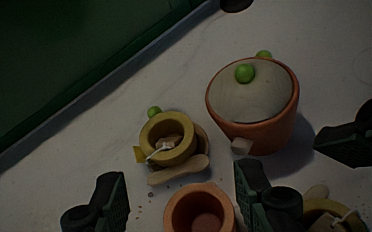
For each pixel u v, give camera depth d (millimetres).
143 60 460
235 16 451
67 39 404
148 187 359
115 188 174
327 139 181
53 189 394
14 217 391
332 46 381
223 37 438
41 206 387
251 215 158
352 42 376
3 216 396
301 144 333
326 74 365
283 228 133
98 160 396
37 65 403
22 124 436
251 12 445
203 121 381
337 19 398
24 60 391
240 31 434
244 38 426
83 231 147
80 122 436
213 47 434
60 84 433
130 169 377
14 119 427
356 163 184
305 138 335
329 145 180
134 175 371
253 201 156
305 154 327
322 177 311
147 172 368
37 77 411
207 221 311
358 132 164
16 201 401
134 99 429
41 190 399
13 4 350
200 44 444
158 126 355
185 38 458
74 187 387
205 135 357
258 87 278
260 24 430
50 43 396
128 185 367
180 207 301
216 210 304
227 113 288
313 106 350
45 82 421
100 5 401
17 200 402
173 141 334
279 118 278
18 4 354
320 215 267
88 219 151
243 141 295
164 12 454
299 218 147
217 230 305
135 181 367
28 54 390
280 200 146
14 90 405
